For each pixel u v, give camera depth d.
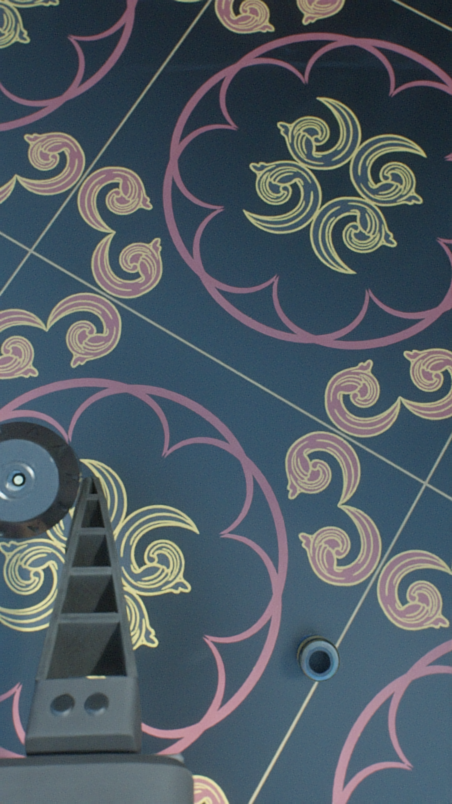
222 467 0.309
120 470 0.308
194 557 0.301
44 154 0.338
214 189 0.336
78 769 0.113
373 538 0.303
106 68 0.348
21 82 0.346
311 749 0.286
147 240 0.330
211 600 0.297
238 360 0.319
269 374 0.318
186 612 0.296
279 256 0.329
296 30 0.354
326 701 0.290
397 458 0.311
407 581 0.300
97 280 0.326
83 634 0.149
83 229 0.331
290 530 0.304
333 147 0.341
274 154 0.340
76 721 0.126
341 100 0.346
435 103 0.347
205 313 0.323
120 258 0.328
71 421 0.312
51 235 0.330
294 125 0.343
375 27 0.355
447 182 0.338
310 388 0.317
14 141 0.340
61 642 0.149
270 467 0.309
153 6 0.356
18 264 0.327
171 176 0.337
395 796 0.283
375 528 0.304
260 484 0.308
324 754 0.286
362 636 0.295
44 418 0.312
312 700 0.290
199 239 0.331
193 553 0.301
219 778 0.283
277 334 0.322
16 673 0.291
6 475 0.160
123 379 0.316
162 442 0.311
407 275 0.328
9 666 0.291
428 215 0.334
